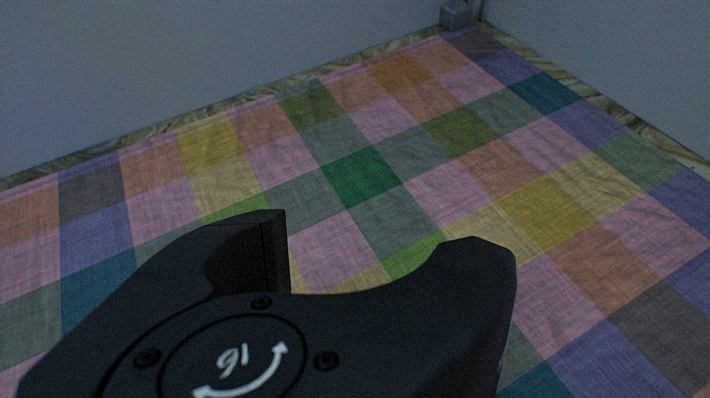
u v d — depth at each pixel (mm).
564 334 241
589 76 387
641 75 341
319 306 79
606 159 329
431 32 475
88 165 361
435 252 109
